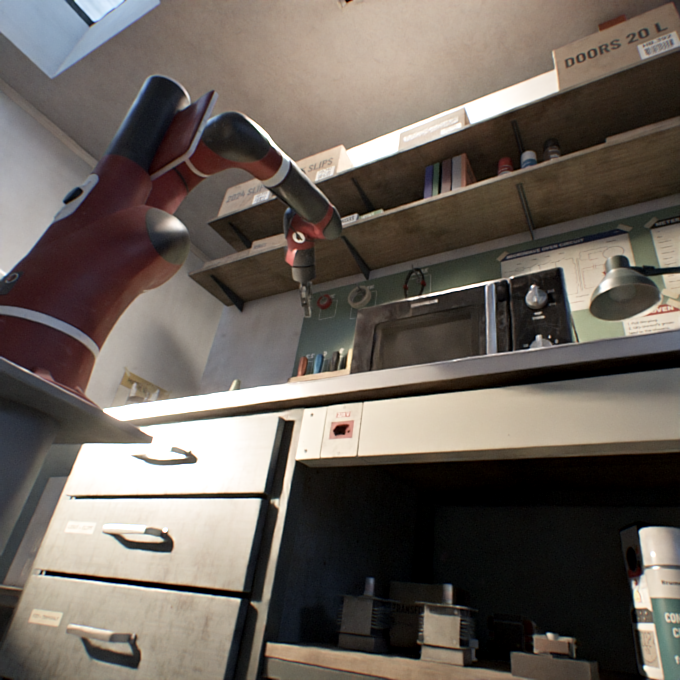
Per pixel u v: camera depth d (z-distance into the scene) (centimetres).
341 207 223.5
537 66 257.2
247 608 75.8
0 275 281.7
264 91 286.3
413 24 245.4
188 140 72.3
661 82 159.1
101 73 287.1
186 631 76.5
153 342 370.8
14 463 50.6
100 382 327.6
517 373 71.1
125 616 83.8
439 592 97.6
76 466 115.7
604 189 158.0
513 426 68.2
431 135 193.5
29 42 284.9
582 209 166.3
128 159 72.5
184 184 107.0
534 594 120.1
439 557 135.4
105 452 110.1
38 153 314.1
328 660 66.0
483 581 127.1
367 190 212.9
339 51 261.2
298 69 272.3
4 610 126.0
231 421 95.5
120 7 303.7
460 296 104.4
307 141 313.9
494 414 70.4
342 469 106.4
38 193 310.1
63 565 97.9
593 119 172.9
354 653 69.3
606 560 116.6
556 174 154.8
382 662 62.7
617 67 161.1
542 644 66.2
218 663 71.1
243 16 250.6
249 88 285.6
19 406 51.8
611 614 111.0
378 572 113.5
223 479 88.8
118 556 91.8
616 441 60.9
